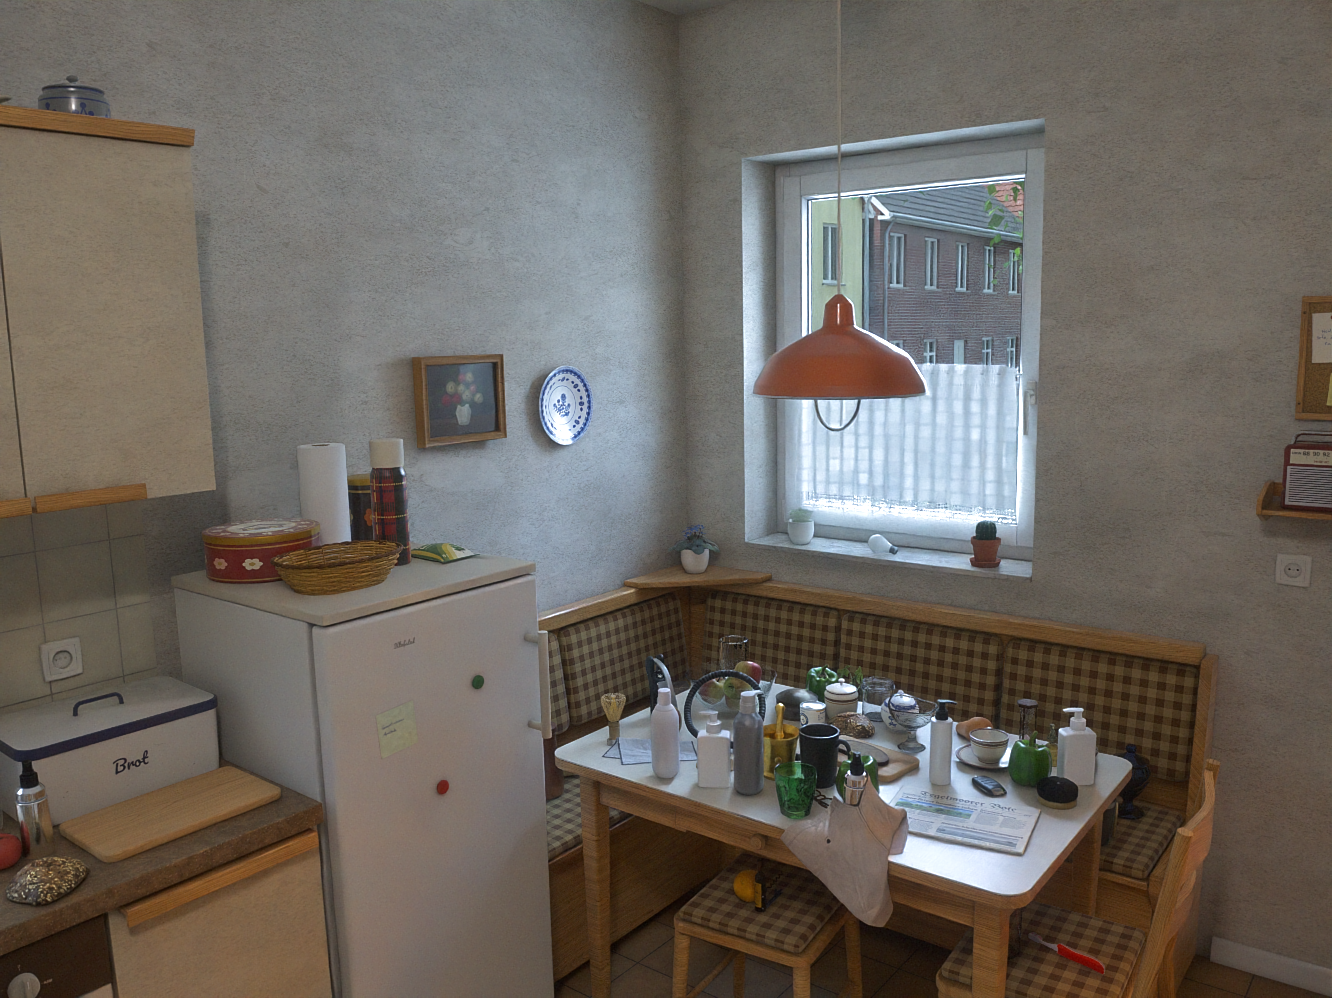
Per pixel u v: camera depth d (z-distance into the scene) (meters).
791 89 3.344
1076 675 2.971
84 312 1.840
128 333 1.904
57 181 1.785
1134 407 2.837
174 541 2.343
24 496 1.787
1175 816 2.762
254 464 2.482
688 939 2.388
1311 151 2.501
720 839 2.326
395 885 2.108
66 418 1.831
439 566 2.330
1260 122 2.560
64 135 1.787
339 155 2.592
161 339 1.953
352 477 2.544
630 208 3.457
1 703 2.081
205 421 2.034
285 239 2.497
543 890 2.454
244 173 2.401
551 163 3.161
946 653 3.210
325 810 2.040
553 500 3.285
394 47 2.690
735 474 3.677
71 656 2.176
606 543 3.497
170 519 2.332
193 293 1.994
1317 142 2.491
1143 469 2.843
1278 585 2.674
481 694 2.252
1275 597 2.682
